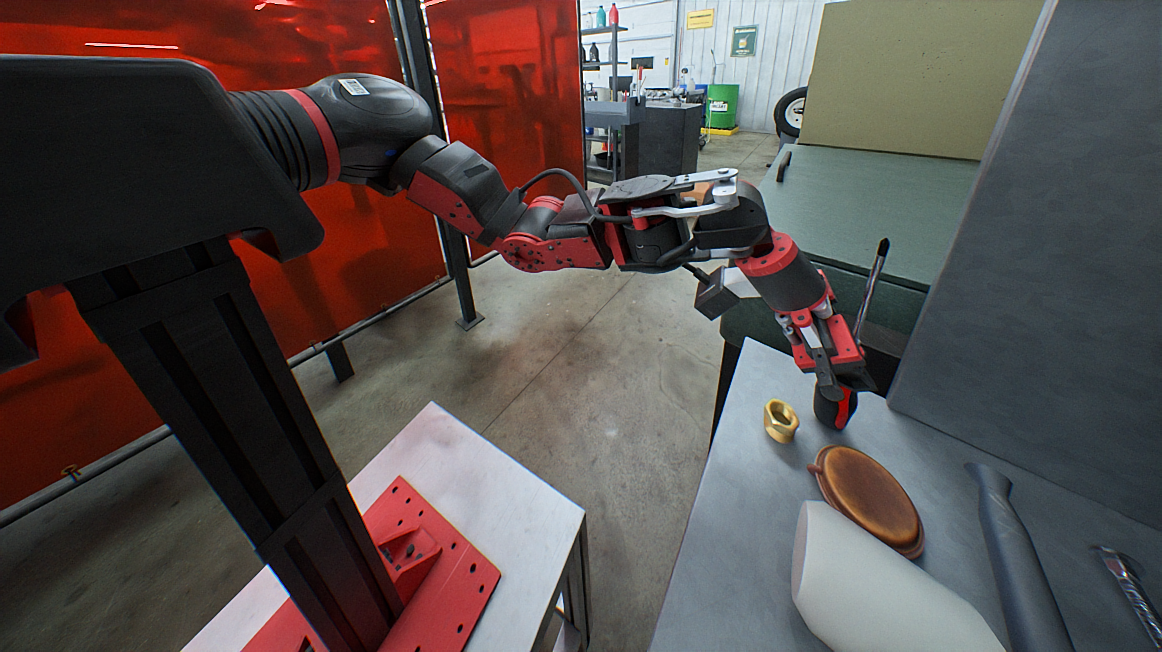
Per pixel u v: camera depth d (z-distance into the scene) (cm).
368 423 102.1
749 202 25.0
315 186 26.5
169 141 17.6
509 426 100.5
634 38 694.4
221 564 72.7
